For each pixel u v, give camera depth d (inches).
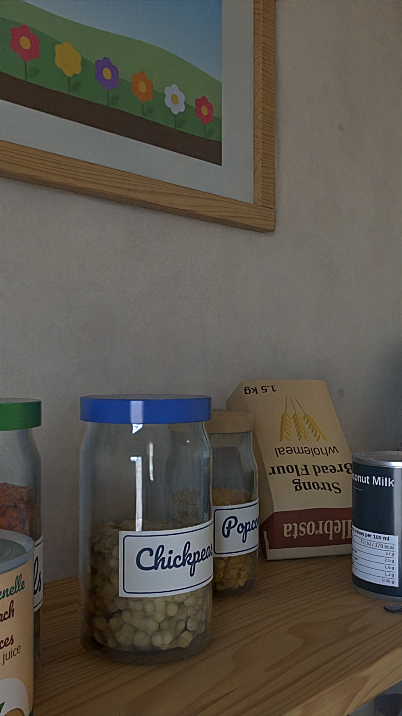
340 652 17.54
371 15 40.48
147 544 16.63
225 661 17.00
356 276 39.12
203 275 30.38
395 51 42.43
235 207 30.61
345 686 15.94
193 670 16.49
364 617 19.99
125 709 14.62
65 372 25.26
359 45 39.53
